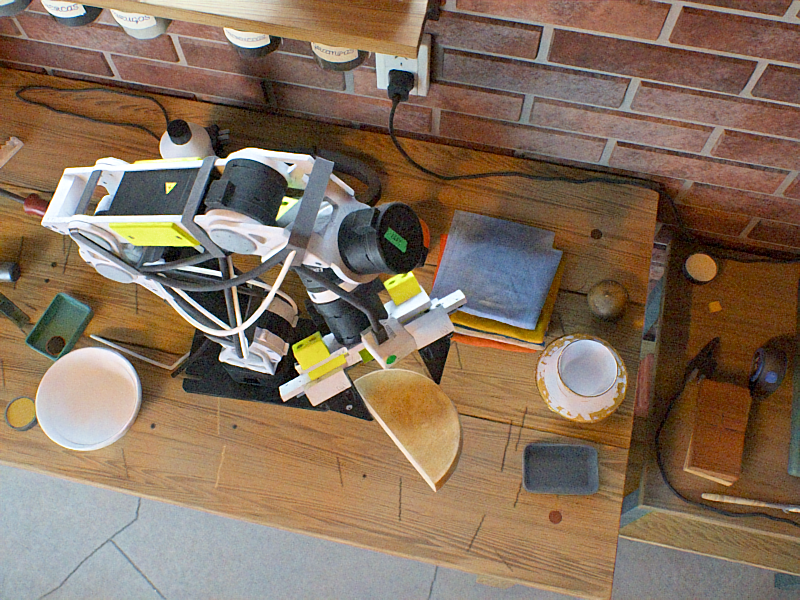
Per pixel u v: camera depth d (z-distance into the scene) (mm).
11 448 1206
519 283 1257
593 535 1140
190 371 1229
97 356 1191
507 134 1311
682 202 1389
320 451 1192
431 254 1297
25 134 1396
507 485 1168
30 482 2068
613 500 1156
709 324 1411
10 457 1201
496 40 1116
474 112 1275
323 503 1166
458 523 1151
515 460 1180
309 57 1252
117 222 804
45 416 1157
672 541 1728
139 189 813
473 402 1212
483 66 1172
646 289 1266
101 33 1299
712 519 1298
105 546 2008
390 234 734
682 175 1305
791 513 1297
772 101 1116
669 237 1490
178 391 1230
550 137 1293
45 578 1986
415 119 1324
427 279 1282
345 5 912
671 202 1336
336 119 1387
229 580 1973
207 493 1176
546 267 1266
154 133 1389
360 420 1207
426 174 1347
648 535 1733
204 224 751
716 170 1275
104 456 1198
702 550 1719
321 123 1388
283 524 1157
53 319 1273
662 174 1314
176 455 1196
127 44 1311
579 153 1315
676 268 1449
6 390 1238
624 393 1188
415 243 758
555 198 1325
